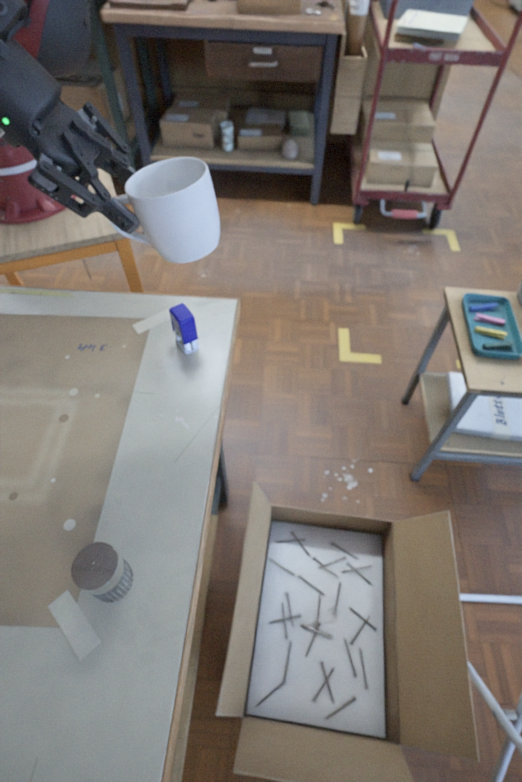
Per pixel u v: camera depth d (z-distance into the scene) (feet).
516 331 3.389
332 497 4.394
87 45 2.130
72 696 1.386
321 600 3.298
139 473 1.851
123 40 5.841
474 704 3.387
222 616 3.729
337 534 3.603
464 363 3.272
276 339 5.676
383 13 6.160
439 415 4.301
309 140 7.549
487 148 9.050
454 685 2.493
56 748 1.311
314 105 8.246
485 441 4.130
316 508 4.323
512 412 4.221
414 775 3.137
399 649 2.831
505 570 3.989
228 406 5.036
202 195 1.447
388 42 5.106
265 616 3.226
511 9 15.363
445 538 2.963
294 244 6.910
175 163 1.577
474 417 4.179
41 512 1.739
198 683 3.440
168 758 1.302
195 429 1.986
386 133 7.294
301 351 5.560
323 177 8.193
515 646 3.627
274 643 3.122
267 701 2.918
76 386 2.116
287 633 3.161
